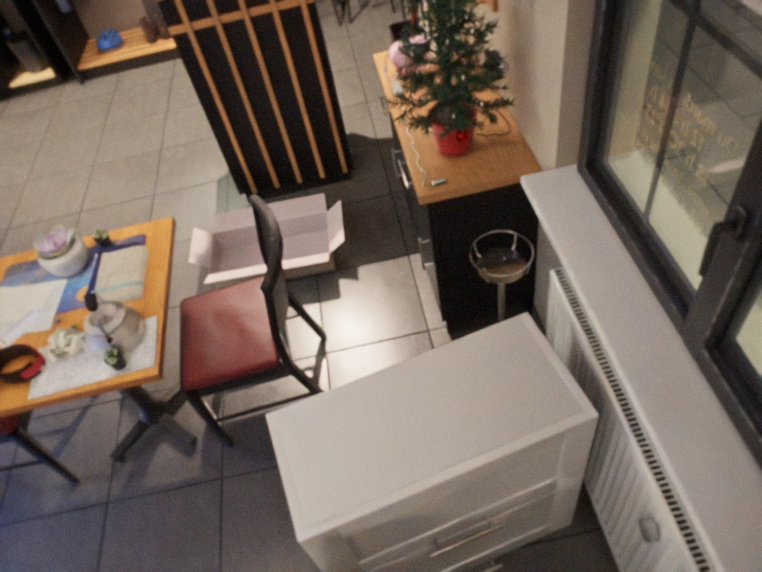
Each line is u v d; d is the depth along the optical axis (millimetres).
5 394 1764
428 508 1474
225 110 2915
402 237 3003
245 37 2669
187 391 2070
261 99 2903
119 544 2182
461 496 1494
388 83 2471
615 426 1512
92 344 1758
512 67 2056
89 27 4925
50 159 4021
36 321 1940
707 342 1242
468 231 2136
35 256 2169
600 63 1510
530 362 1546
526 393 1490
